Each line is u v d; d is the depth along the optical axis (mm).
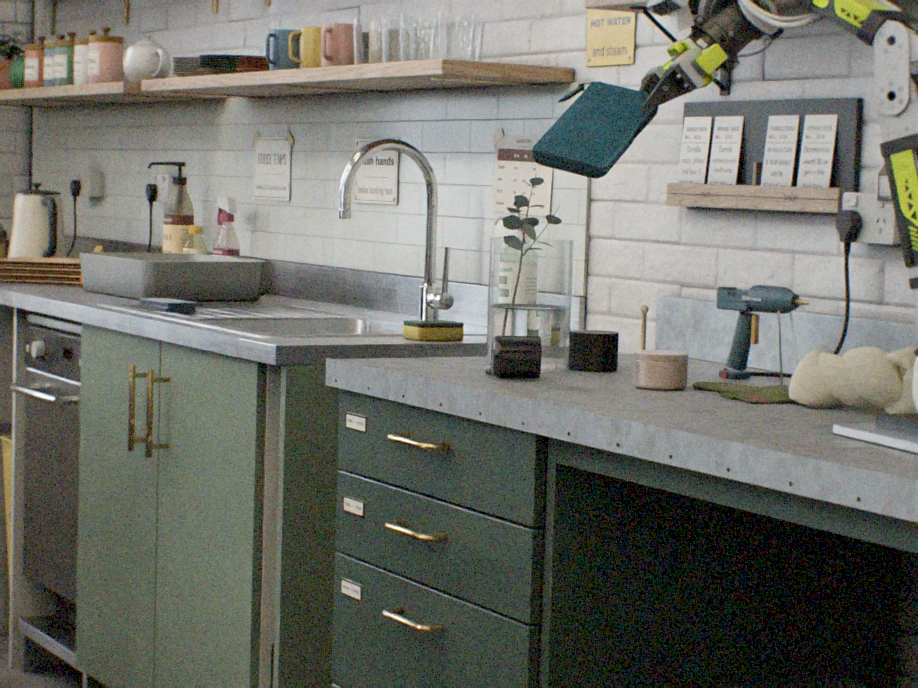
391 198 4332
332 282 4579
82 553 4302
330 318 4088
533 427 2653
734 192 3267
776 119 3215
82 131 6009
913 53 2330
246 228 4997
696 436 2347
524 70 3682
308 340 3528
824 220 3141
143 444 3990
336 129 4566
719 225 3370
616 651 2742
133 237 5660
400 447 2996
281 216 4822
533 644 2700
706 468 2331
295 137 4750
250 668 3564
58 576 4547
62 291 4694
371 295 4416
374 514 3070
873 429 2359
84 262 4699
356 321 4101
